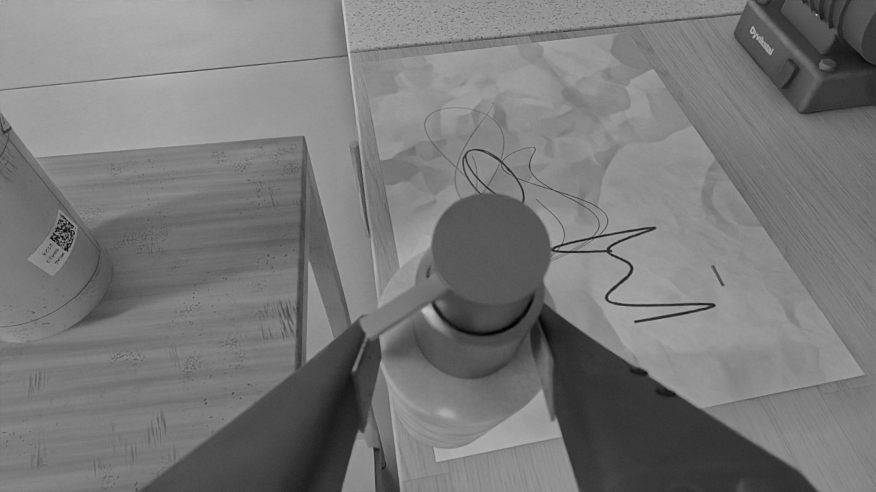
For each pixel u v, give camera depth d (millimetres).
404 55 618
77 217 397
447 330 130
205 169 498
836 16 515
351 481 1073
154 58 2124
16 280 355
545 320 147
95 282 409
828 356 403
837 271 448
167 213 467
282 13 2312
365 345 142
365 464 1092
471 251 113
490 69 603
